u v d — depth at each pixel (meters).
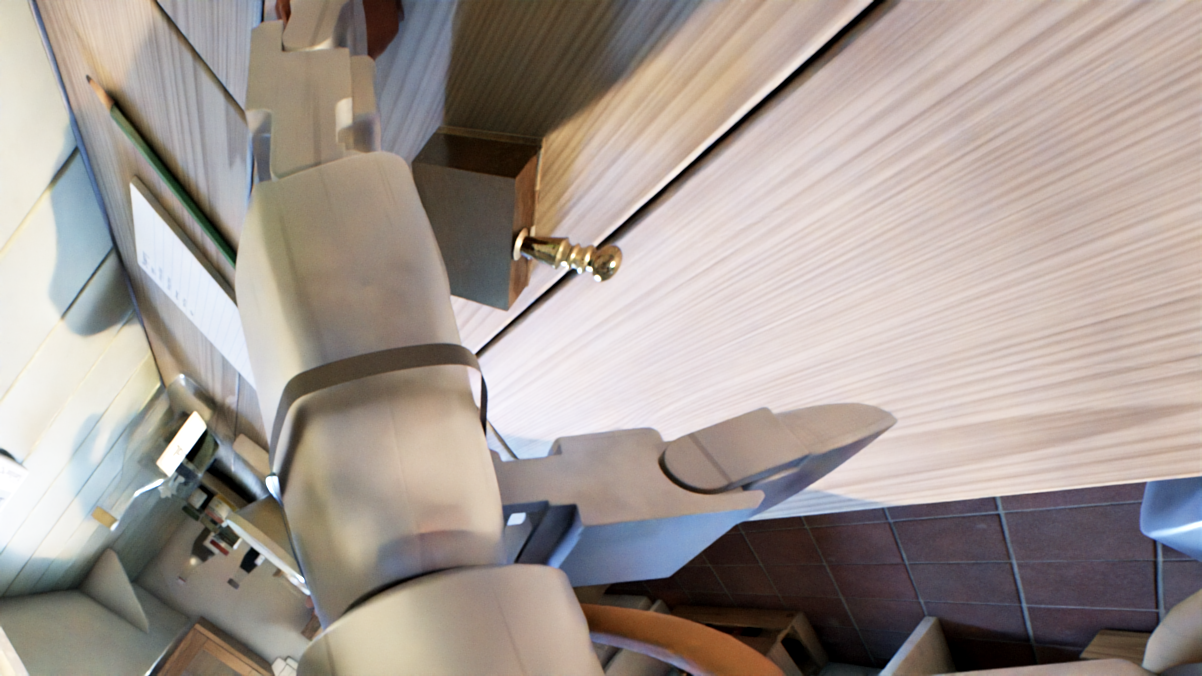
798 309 0.136
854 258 0.120
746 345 0.153
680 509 0.082
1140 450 0.116
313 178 0.070
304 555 0.080
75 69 0.247
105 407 0.574
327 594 0.077
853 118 0.102
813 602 1.351
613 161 0.135
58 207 0.318
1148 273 0.095
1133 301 0.099
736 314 0.147
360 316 0.065
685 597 1.736
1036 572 0.913
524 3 0.120
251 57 0.088
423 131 0.161
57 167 0.297
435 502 0.068
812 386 0.151
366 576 0.070
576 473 0.086
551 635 0.059
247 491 0.990
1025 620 1.007
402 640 0.060
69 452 0.569
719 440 0.086
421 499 0.068
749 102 0.110
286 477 0.075
